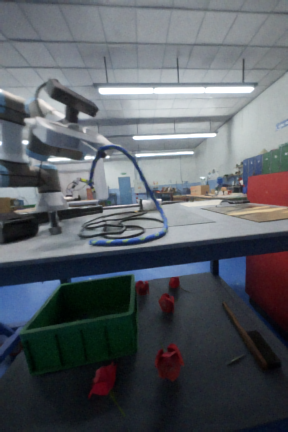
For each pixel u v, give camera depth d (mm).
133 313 588
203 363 564
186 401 466
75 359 586
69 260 283
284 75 4076
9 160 517
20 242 351
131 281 789
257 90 4735
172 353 542
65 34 2693
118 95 4480
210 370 540
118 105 4984
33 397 503
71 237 361
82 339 570
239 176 6310
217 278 1081
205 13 2525
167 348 567
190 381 514
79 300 826
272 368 533
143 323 754
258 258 942
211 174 8772
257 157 4697
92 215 729
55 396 501
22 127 523
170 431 411
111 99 4643
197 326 715
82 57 3163
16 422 449
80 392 507
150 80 3968
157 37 2866
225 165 7262
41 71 3436
